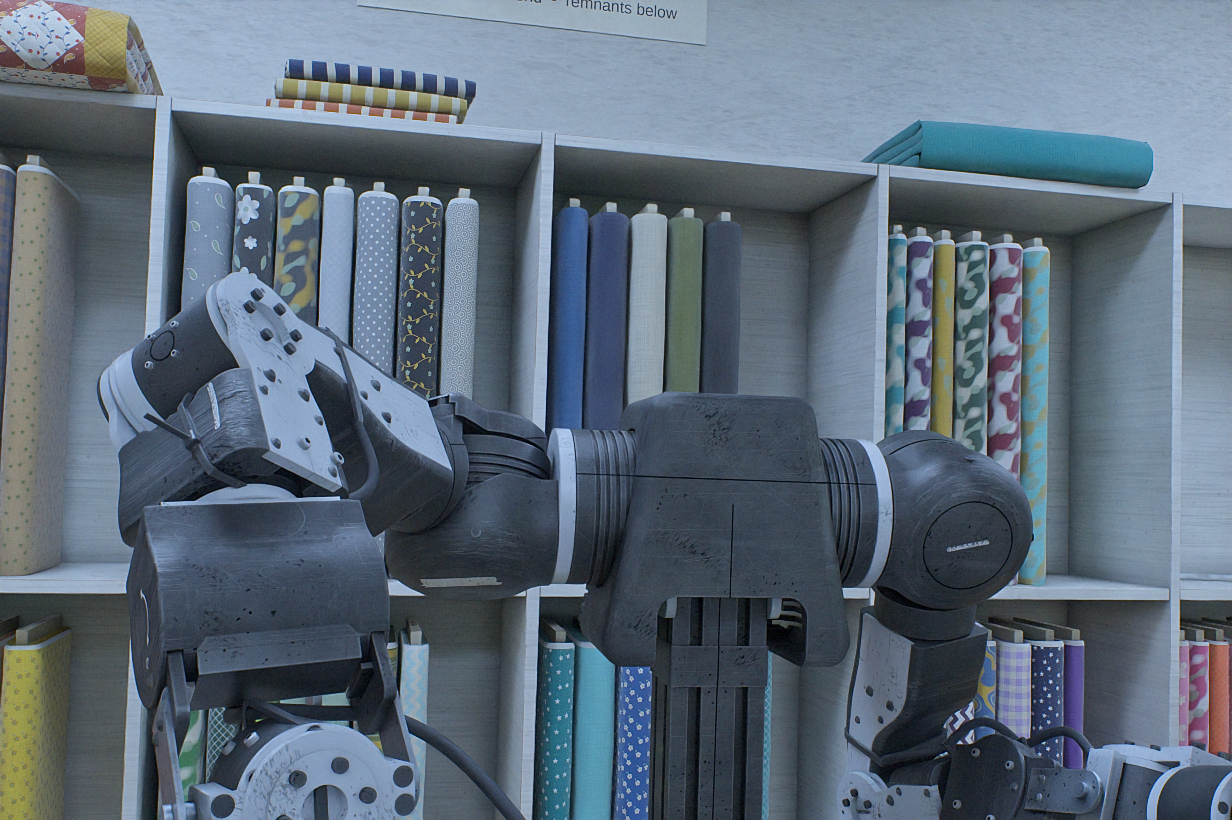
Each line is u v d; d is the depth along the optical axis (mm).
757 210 2143
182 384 529
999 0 2296
